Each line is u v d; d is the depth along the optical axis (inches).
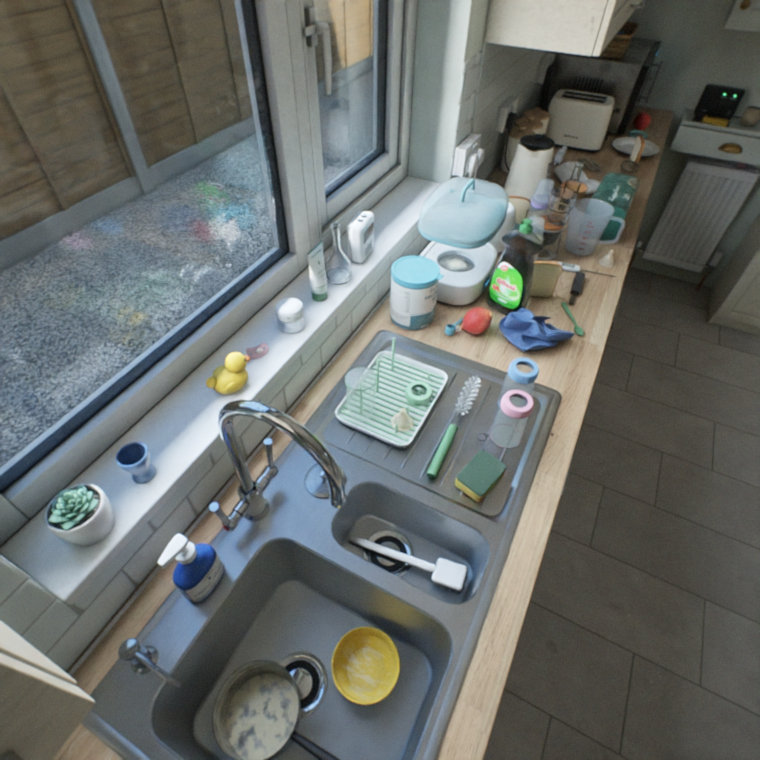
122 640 30.61
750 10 77.76
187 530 35.68
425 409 43.22
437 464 38.84
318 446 24.77
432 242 57.39
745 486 79.03
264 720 33.27
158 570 33.62
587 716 57.55
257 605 37.38
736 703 58.51
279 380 40.26
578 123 80.49
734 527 74.11
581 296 55.33
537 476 38.98
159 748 26.81
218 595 32.43
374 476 38.80
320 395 44.82
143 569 32.65
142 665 28.95
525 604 32.22
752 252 95.97
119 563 30.23
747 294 99.06
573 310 53.58
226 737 32.22
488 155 73.31
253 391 37.74
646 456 82.97
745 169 96.20
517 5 51.45
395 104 55.41
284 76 36.62
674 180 105.40
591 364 47.78
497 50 59.65
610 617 65.14
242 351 40.83
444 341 49.99
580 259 60.54
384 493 38.86
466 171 60.63
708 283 115.99
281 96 37.11
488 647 30.44
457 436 41.87
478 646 30.47
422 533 39.79
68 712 10.70
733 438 85.66
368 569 33.68
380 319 52.36
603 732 56.49
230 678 32.71
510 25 52.90
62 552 28.86
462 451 40.80
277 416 24.64
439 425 42.68
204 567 30.46
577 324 51.94
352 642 36.15
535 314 53.07
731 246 108.51
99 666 29.62
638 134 88.90
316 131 43.75
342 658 35.52
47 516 27.71
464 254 56.94
